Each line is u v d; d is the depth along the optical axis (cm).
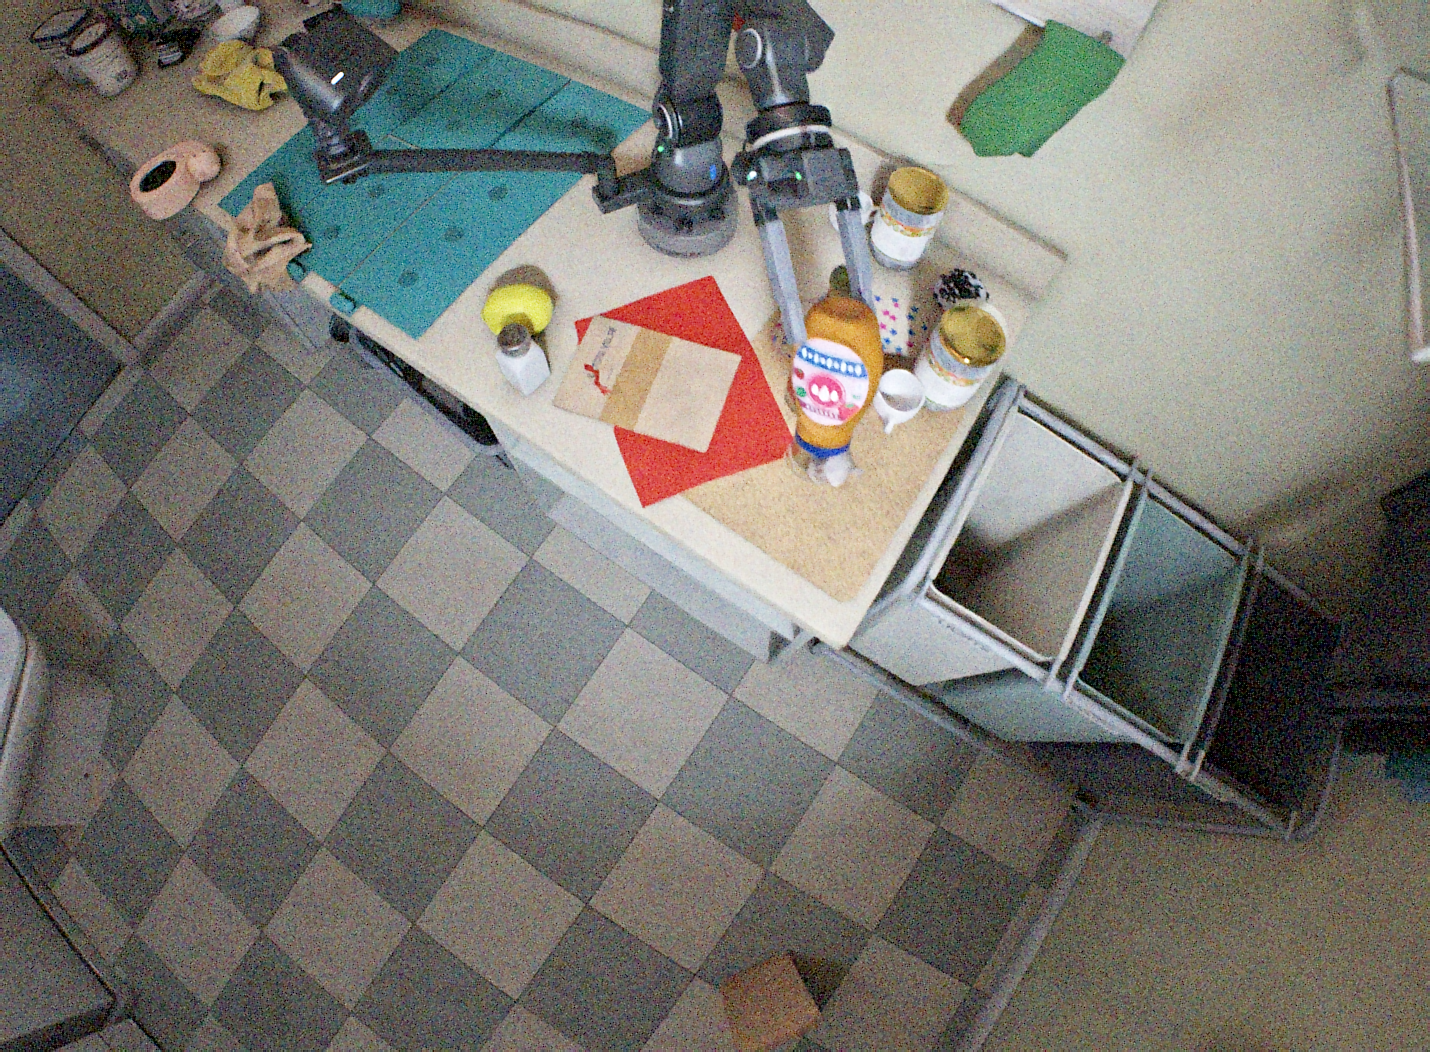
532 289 84.9
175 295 186.2
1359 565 93.6
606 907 144.6
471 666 162.0
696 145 81.1
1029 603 118.2
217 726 151.2
